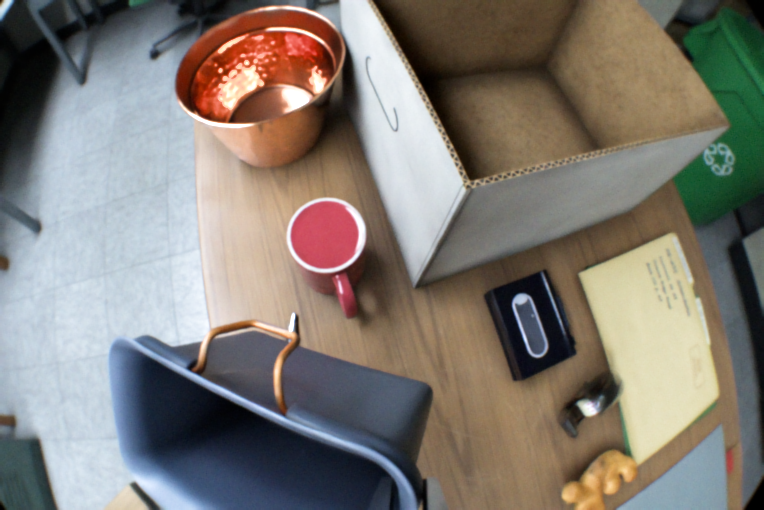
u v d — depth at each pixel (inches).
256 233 19.71
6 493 26.24
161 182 54.36
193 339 47.28
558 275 19.62
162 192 53.82
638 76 16.54
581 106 22.46
